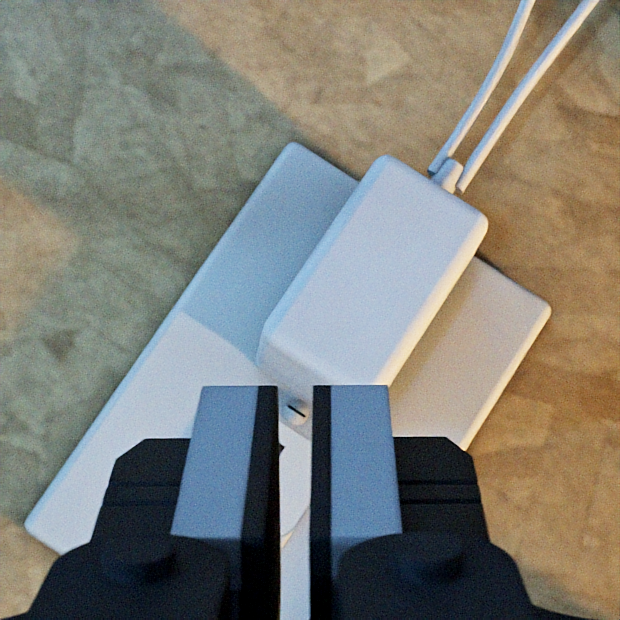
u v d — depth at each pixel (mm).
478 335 498
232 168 511
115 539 120
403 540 119
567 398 501
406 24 527
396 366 456
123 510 141
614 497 495
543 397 501
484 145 494
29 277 497
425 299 460
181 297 495
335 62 522
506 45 501
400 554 117
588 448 498
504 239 512
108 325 496
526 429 498
